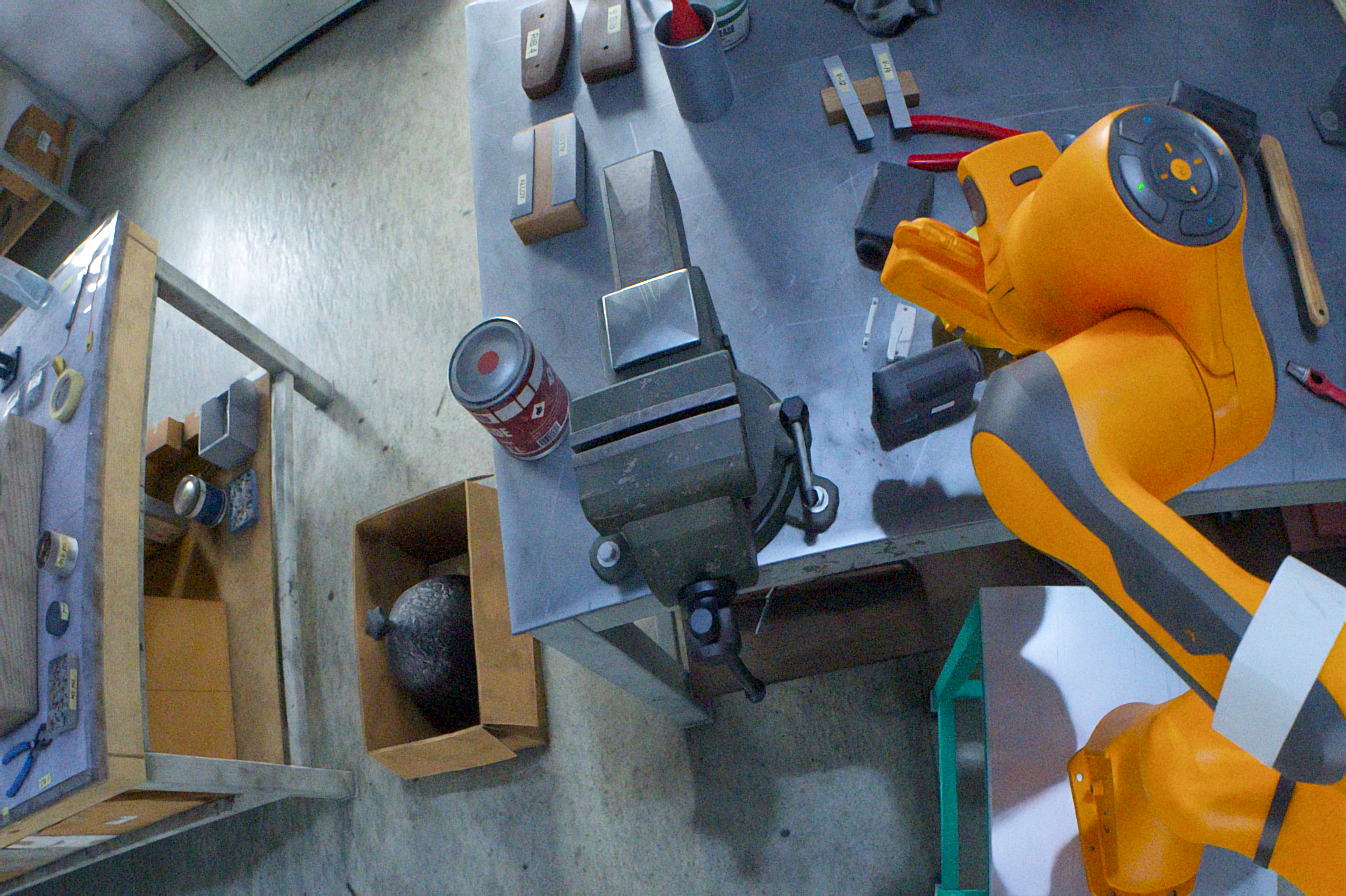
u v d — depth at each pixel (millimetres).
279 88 1935
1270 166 550
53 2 1535
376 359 1850
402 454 1839
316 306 1903
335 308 1884
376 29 1813
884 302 724
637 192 631
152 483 1801
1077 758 786
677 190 774
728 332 773
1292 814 392
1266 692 239
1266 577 1145
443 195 1770
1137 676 769
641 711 1706
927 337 716
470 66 837
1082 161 239
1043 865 812
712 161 760
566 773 1762
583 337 818
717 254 768
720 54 667
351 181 1855
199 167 2051
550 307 827
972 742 1522
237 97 1995
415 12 1769
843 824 1604
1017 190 332
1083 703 788
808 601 1385
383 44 1807
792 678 1411
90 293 1086
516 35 815
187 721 1655
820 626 1383
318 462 1916
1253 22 545
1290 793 390
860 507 751
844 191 723
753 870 1661
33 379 1135
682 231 679
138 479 1201
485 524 1472
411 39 1777
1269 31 541
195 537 1789
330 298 1888
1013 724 812
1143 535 273
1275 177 550
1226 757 423
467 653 1527
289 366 1704
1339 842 363
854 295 732
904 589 1337
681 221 688
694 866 1696
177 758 1330
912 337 719
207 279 2035
